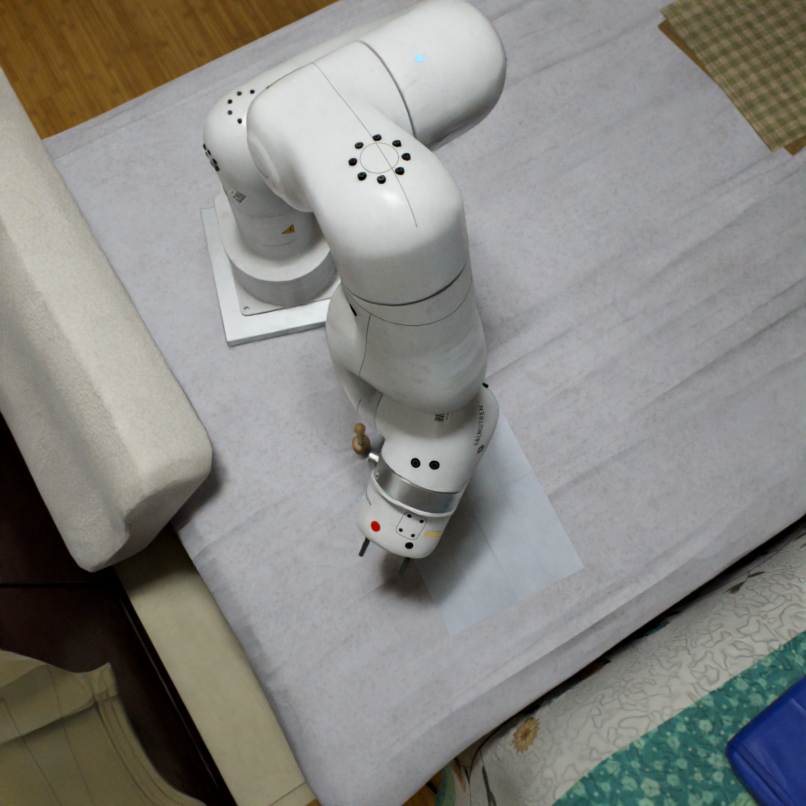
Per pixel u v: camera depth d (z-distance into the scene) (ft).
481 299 2.824
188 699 3.080
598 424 2.720
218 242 2.781
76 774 1.865
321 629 2.503
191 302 2.773
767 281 2.899
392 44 1.343
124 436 2.158
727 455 2.711
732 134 3.054
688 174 2.999
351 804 2.383
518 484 2.649
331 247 1.269
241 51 3.083
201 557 2.592
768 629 2.502
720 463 2.702
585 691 2.656
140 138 2.934
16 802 1.619
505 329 2.797
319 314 2.726
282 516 2.591
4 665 1.853
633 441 2.709
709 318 2.844
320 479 2.626
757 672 2.434
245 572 2.540
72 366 2.224
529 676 2.496
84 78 5.495
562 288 2.849
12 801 1.612
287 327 2.708
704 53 3.136
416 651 2.495
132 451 2.147
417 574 2.557
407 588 2.544
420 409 1.602
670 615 3.010
